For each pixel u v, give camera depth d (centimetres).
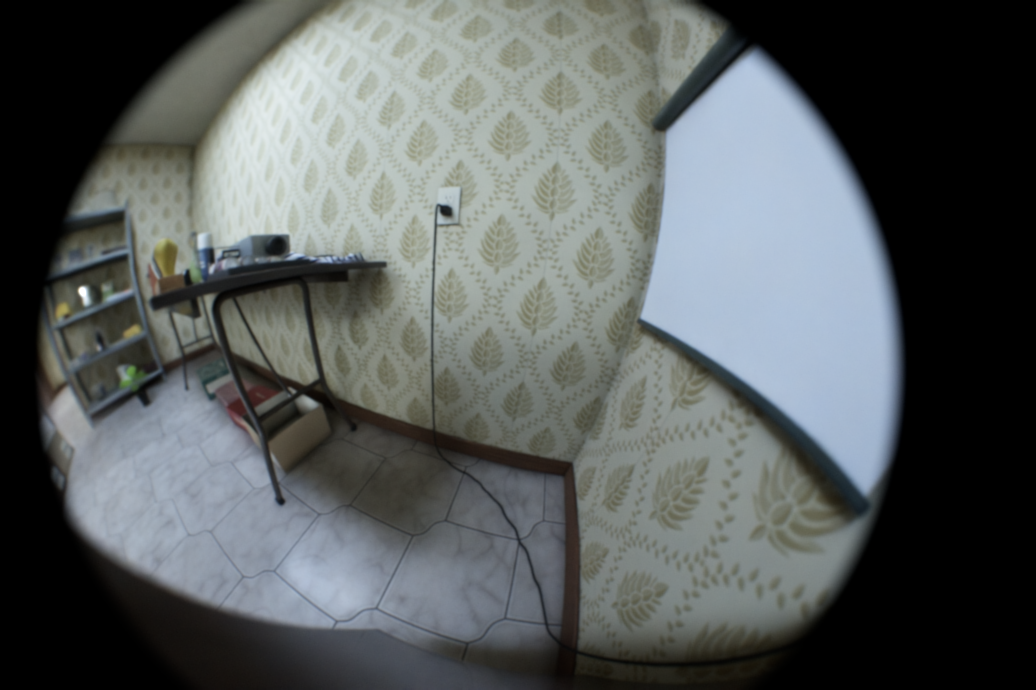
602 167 35.8
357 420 101.7
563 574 45.7
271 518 47.6
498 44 21.3
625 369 52.9
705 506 16.4
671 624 10.1
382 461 81.8
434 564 48.7
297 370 105.0
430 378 78.6
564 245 48.4
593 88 24.0
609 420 56.7
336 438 88.5
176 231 75.7
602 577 30.9
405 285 65.5
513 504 69.6
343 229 61.7
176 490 35.2
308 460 74.1
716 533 12.6
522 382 69.1
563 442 74.9
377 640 15.4
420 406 86.3
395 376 83.2
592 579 33.7
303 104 37.2
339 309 77.1
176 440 53.6
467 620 34.6
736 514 11.1
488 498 71.7
